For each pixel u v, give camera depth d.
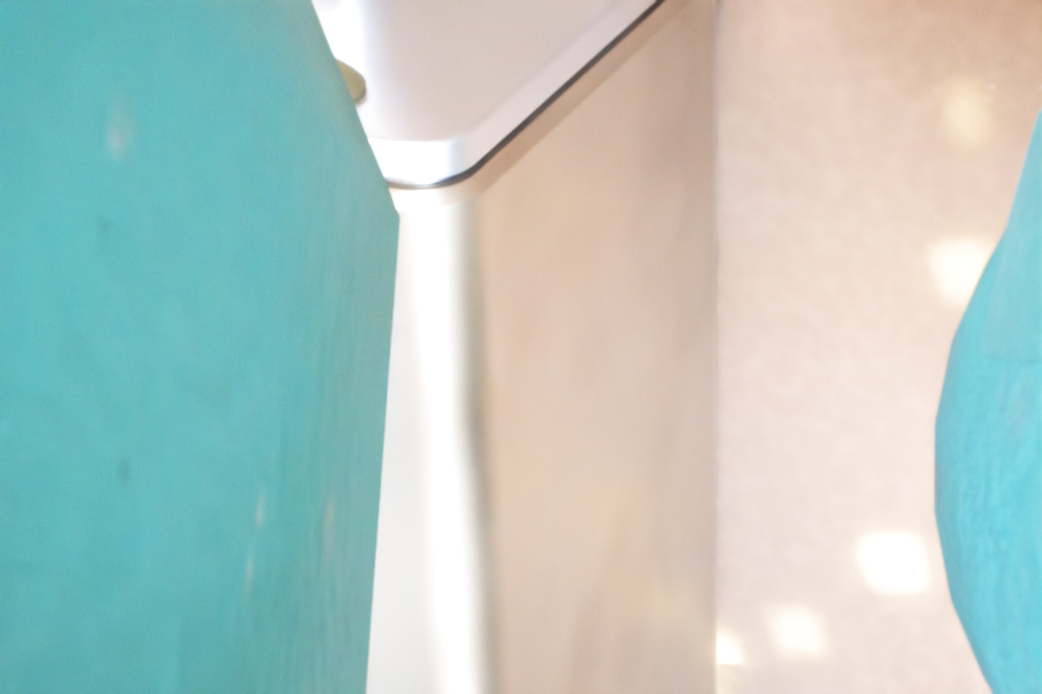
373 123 0.099
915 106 0.119
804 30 0.120
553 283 0.107
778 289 0.127
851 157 0.122
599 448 0.115
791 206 0.124
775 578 0.135
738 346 0.129
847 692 0.136
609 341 0.114
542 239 0.105
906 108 0.119
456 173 0.098
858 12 0.118
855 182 0.122
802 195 0.124
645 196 0.115
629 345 0.116
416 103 0.100
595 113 0.108
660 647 0.128
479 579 0.106
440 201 0.098
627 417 0.118
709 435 0.129
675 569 0.128
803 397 0.129
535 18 0.108
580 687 0.118
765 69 0.121
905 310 0.124
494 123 0.100
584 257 0.109
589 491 0.115
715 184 0.124
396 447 0.103
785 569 0.134
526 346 0.105
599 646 0.119
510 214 0.101
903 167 0.121
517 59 0.104
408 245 0.098
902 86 0.119
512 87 0.101
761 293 0.127
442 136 0.097
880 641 0.134
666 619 0.128
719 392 0.131
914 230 0.122
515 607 0.109
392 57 0.105
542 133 0.103
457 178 0.099
